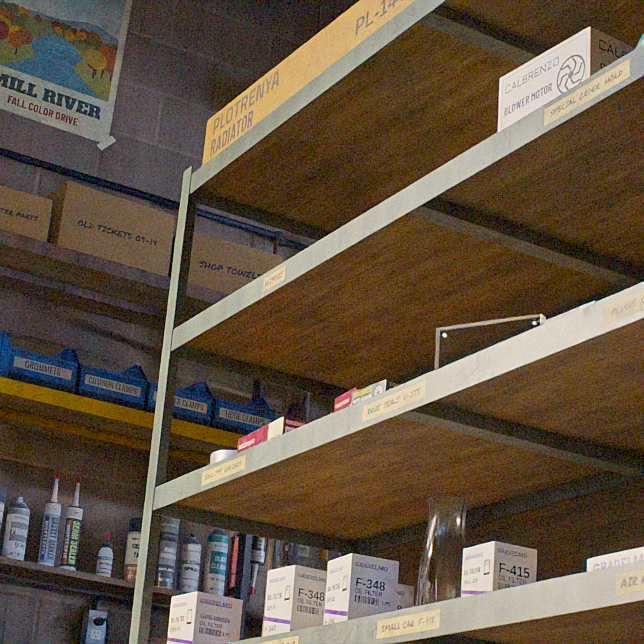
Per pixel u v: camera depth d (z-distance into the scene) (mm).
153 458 2999
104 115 5223
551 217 2398
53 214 4657
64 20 5239
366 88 2764
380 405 2285
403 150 2983
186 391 4622
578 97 2023
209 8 5578
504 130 2167
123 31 5353
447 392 2133
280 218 3323
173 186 5295
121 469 4911
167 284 4657
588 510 2570
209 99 5469
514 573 2078
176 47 5458
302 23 5784
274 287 2708
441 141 2934
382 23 2626
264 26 5685
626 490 2497
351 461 2607
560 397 2194
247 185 3189
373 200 3210
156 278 4642
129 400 4515
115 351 5012
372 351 3056
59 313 4942
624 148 2159
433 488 2736
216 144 3133
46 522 4599
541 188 2304
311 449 2556
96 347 4979
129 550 4678
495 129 2870
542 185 2294
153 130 5313
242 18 5642
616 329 1921
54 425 4598
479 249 2538
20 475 4726
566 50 2256
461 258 2580
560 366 2069
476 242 2512
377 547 3122
